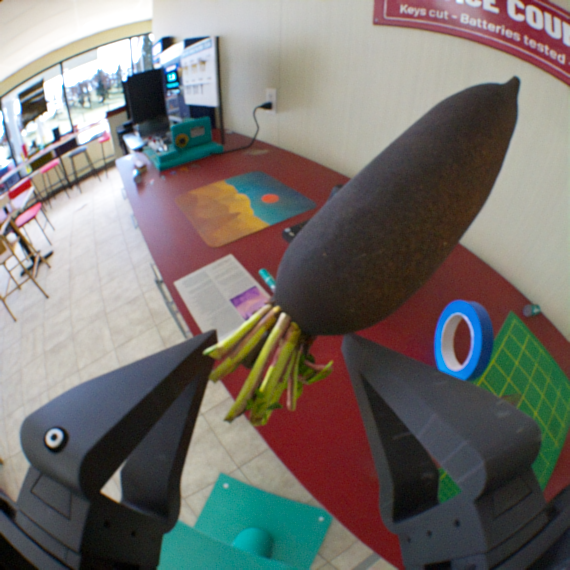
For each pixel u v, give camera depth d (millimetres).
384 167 66
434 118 63
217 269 461
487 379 306
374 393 75
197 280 441
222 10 673
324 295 67
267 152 907
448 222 61
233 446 971
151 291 1570
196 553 224
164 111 1540
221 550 237
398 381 56
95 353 1215
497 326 379
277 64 703
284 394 311
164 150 841
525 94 226
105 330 1334
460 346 355
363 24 394
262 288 433
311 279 67
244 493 812
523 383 289
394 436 63
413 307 411
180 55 891
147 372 55
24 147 4519
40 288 1379
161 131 1257
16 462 545
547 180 286
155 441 58
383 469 57
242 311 399
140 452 54
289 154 893
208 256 485
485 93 58
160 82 1341
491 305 415
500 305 415
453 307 313
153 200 652
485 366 241
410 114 486
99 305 1463
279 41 623
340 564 563
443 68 341
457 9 193
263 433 274
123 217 2225
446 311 332
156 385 50
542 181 298
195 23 864
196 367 75
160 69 1259
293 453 257
